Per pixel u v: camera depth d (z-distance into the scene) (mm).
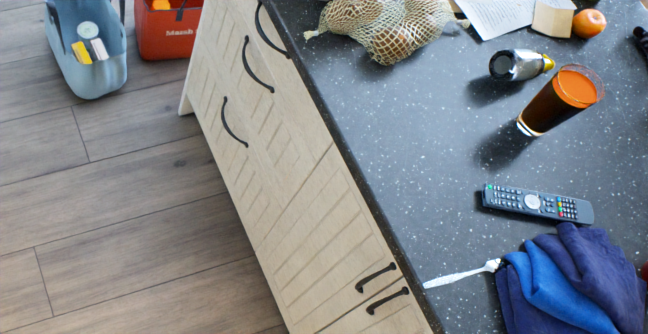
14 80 2282
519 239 1152
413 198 1169
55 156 2167
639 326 1082
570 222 1158
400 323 1229
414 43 1292
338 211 1346
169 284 2010
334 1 1292
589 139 1258
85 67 2073
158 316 1964
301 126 1403
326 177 1356
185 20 2152
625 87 1322
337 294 1455
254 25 1493
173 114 2277
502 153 1227
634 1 1429
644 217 1193
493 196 1162
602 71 1335
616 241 1167
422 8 1260
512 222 1165
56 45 2206
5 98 2247
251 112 1648
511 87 1297
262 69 1515
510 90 1294
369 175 1182
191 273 2031
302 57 1286
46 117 2228
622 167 1237
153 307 1974
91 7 2337
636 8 1420
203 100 1983
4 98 2247
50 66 2320
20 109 2233
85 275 1999
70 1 2265
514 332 1063
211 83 1874
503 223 1163
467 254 1131
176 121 2265
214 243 2081
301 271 1618
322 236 1449
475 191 1187
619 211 1194
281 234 1674
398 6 1365
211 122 1967
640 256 1158
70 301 1961
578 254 1070
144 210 2110
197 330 1955
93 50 2217
